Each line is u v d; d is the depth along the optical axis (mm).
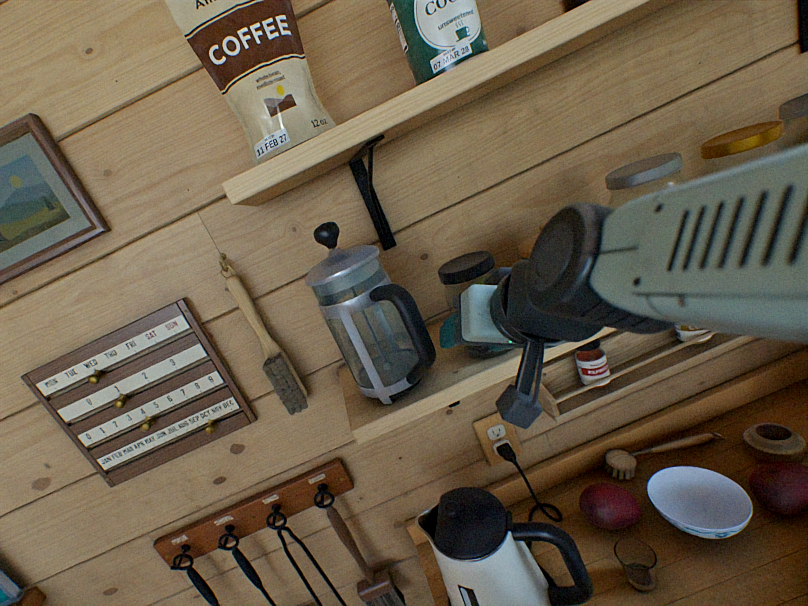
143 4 500
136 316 618
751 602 502
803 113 460
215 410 661
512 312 283
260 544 775
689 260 143
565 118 585
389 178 589
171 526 744
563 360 694
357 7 520
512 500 770
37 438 666
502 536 503
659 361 672
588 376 667
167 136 546
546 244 243
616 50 564
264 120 407
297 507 732
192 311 618
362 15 523
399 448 736
